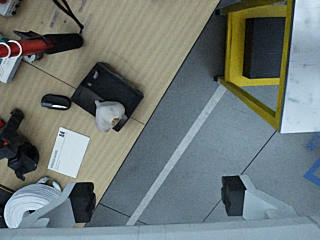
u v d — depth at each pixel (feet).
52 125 1.941
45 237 0.306
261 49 3.457
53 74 1.801
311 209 5.761
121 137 1.982
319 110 2.122
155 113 4.885
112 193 5.544
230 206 0.441
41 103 1.797
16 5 1.593
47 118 1.920
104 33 1.705
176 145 5.137
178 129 5.010
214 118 4.931
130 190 5.519
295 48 1.938
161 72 1.801
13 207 1.986
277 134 5.064
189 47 1.742
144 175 5.386
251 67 3.544
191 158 5.247
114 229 0.319
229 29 3.720
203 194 5.571
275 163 5.304
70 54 1.753
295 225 0.304
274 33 3.381
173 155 5.217
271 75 3.586
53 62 1.771
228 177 0.468
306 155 5.244
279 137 5.088
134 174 5.375
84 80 1.652
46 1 1.629
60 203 0.415
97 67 1.668
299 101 2.092
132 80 1.820
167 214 5.760
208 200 5.629
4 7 1.537
